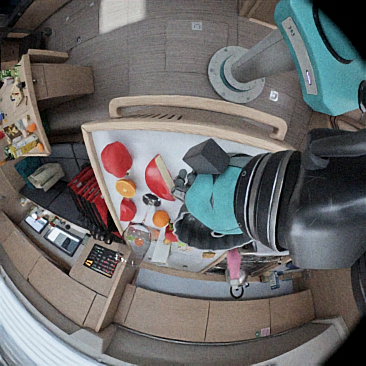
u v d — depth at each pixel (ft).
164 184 0.975
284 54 0.395
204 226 1.390
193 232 1.345
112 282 2.089
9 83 0.906
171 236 1.369
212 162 0.224
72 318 1.317
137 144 0.969
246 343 1.077
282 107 2.009
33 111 1.446
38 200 3.583
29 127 1.584
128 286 2.518
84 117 3.793
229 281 2.226
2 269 1.161
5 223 2.608
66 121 4.026
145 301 2.239
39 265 1.956
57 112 3.781
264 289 2.400
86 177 2.582
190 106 0.852
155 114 1.211
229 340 1.261
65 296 1.593
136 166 1.120
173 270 3.092
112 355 0.798
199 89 2.552
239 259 1.037
